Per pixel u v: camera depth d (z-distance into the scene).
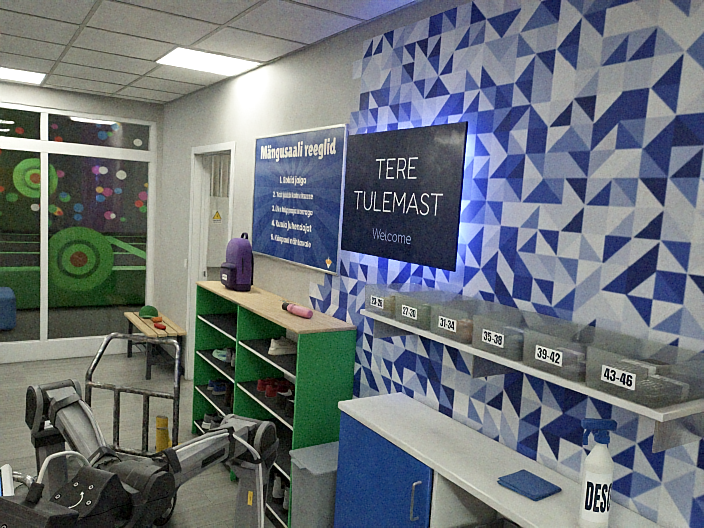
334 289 3.173
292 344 3.275
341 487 2.480
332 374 2.942
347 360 2.980
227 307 4.283
